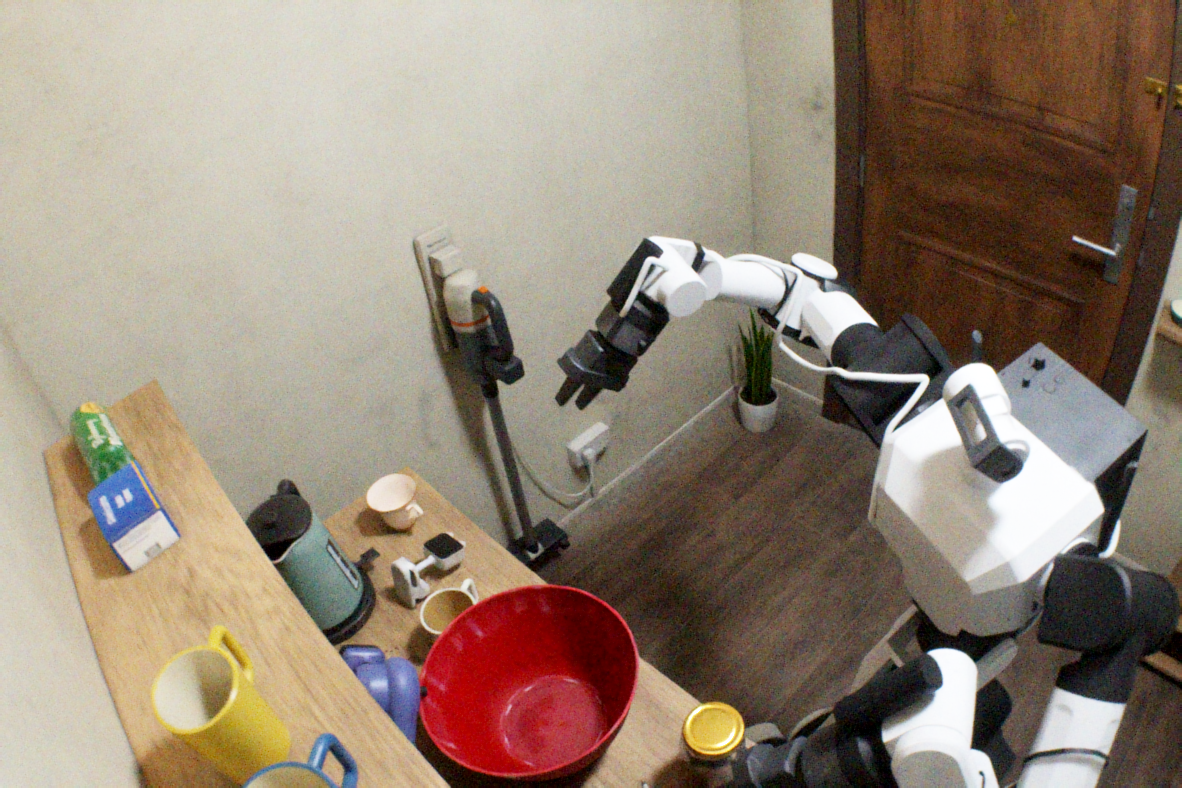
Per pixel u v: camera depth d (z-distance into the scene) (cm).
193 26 106.3
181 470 81.2
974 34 146.5
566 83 168.6
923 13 154.1
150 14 99.7
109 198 109.7
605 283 207.4
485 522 214.2
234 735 44.7
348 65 130.8
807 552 219.5
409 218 156.5
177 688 47.7
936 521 73.0
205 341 135.0
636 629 208.4
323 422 162.7
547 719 97.1
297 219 138.5
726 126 215.0
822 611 201.7
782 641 196.6
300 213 138.4
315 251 144.3
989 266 180.6
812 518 229.6
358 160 142.1
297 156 132.5
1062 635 58.4
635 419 243.6
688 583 218.4
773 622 202.1
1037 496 66.8
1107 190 140.1
